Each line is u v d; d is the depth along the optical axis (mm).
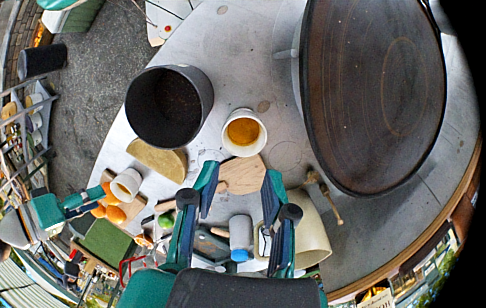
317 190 330
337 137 170
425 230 86
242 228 358
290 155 298
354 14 95
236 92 258
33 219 117
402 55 93
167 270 51
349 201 318
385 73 116
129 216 448
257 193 353
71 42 1006
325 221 341
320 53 130
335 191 326
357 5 87
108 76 1169
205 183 109
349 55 122
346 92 143
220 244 440
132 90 197
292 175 319
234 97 262
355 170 187
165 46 233
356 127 159
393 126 143
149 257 2842
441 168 100
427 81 86
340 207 330
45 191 167
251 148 248
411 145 145
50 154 1837
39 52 720
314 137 168
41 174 1750
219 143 306
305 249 208
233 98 263
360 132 161
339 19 105
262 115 270
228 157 318
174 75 252
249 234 352
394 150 159
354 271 187
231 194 363
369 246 198
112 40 1011
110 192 370
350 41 114
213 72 247
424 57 70
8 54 621
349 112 153
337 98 149
